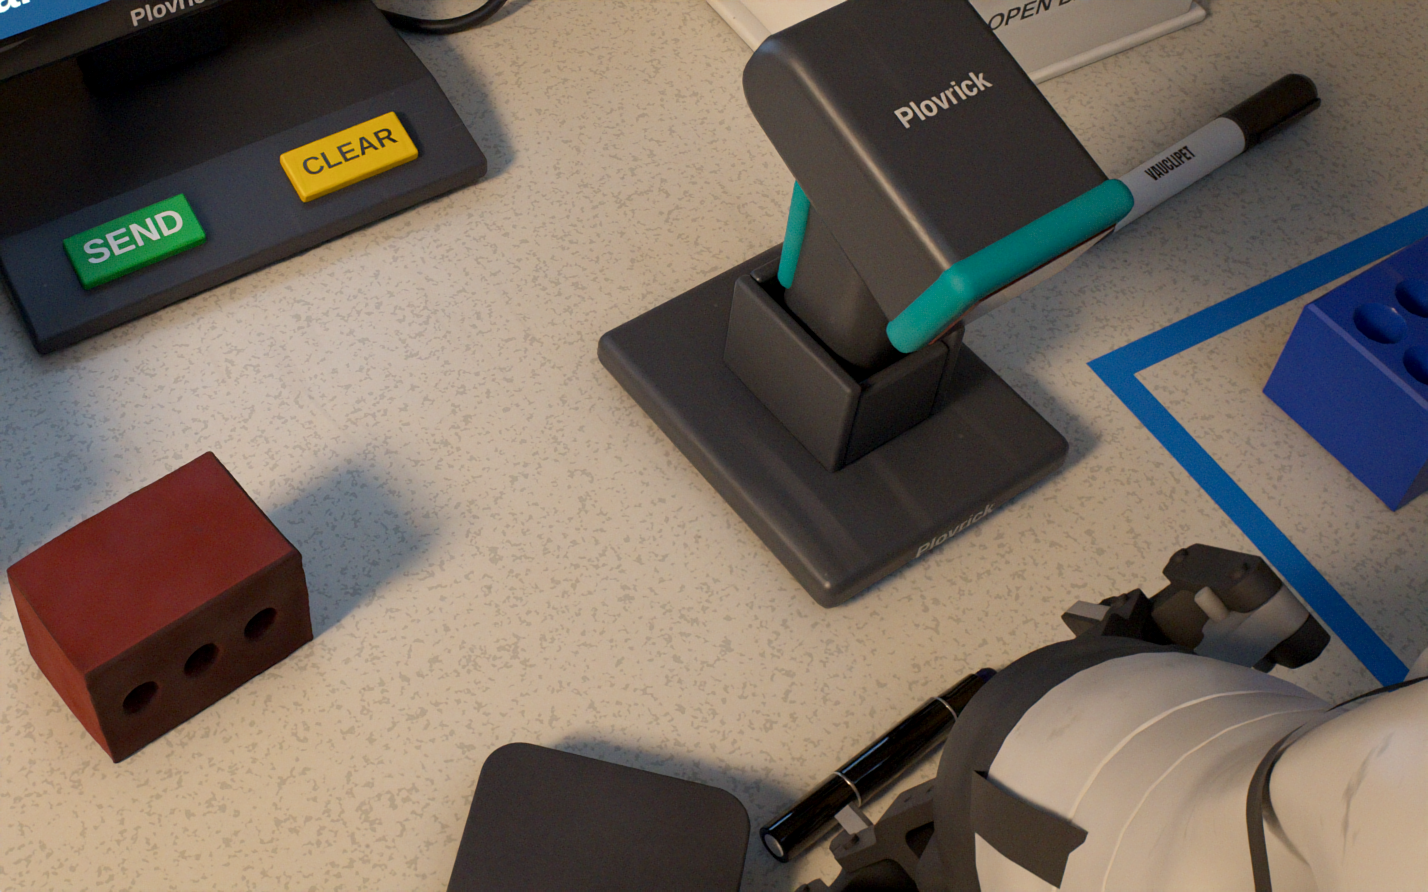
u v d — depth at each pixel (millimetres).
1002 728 361
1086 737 319
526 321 680
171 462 641
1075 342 666
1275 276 685
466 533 618
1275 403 643
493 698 576
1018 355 663
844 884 461
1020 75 523
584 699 575
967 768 370
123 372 669
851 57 516
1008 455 611
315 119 722
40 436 650
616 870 515
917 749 549
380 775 560
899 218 501
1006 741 353
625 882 512
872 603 595
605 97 760
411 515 624
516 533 618
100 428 652
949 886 396
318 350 673
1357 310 609
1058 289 684
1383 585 593
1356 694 567
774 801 550
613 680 579
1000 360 662
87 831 549
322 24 759
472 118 754
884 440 613
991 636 586
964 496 601
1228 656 410
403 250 706
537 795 531
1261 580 409
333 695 579
